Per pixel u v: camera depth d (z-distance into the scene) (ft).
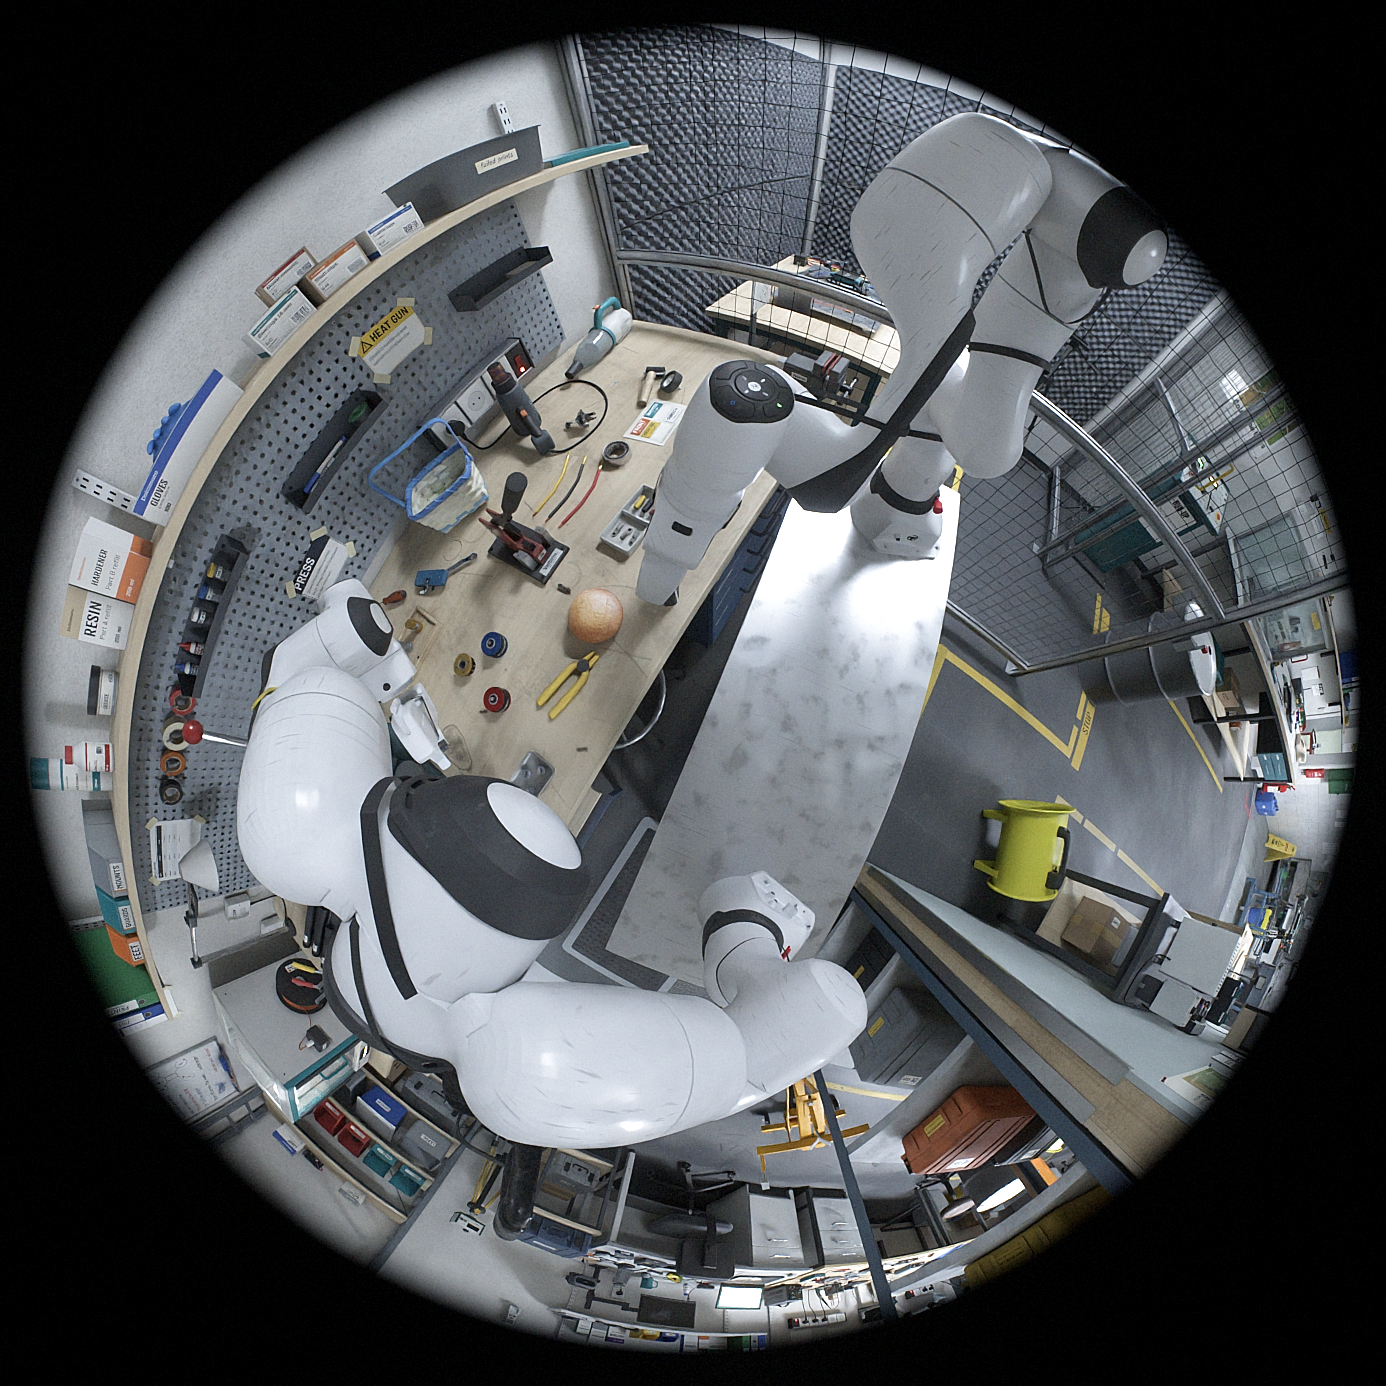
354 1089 2.503
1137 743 4.296
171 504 0.433
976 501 5.149
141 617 0.418
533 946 0.486
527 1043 0.345
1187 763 3.995
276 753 0.376
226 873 1.411
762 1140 3.797
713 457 0.838
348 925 0.393
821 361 1.919
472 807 0.490
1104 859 4.078
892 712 2.018
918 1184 2.888
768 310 3.130
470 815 0.477
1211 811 3.613
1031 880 3.235
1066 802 4.357
